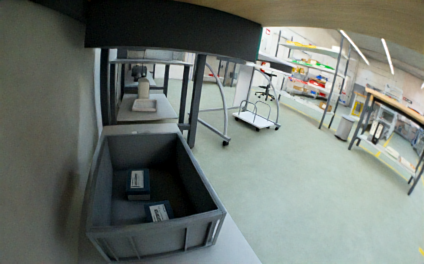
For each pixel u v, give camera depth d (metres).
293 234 0.678
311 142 1.823
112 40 0.383
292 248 0.600
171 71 4.209
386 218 0.672
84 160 0.635
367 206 0.830
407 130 4.779
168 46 0.465
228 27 0.508
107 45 0.383
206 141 1.448
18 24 0.098
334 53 2.054
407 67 3.760
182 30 0.457
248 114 2.109
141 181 0.513
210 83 4.487
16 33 0.104
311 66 2.454
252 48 0.581
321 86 2.379
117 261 0.283
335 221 0.739
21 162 0.175
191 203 0.523
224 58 1.293
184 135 1.483
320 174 1.207
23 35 0.130
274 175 1.135
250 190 0.965
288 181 1.086
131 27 0.390
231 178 1.048
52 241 0.214
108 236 0.234
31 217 0.166
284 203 0.884
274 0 0.292
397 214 0.672
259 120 1.964
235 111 2.407
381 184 1.099
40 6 0.146
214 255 0.379
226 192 0.925
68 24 0.335
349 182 1.123
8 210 0.097
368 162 1.549
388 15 0.110
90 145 0.759
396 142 3.294
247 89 2.191
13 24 0.082
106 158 0.485
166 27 0.433
